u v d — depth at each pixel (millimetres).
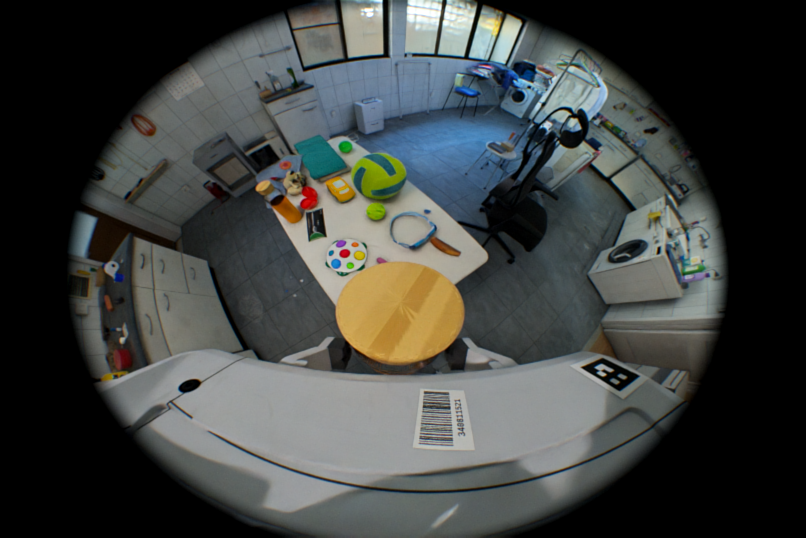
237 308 1258
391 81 1375
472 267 628
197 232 1454
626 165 1522
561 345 1230
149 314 498
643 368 718
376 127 1810
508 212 969
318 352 82
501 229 957
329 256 604
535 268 1418
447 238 655
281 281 1335
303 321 1259
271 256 1390
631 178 1461
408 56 1053
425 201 699
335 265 583
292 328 1241
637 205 1628
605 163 1678
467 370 87
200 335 775
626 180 1565
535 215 953
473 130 1987
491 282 1373
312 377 51
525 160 659
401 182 582
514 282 1378
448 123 2013
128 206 700
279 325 1242
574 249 1493
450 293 74
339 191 629
